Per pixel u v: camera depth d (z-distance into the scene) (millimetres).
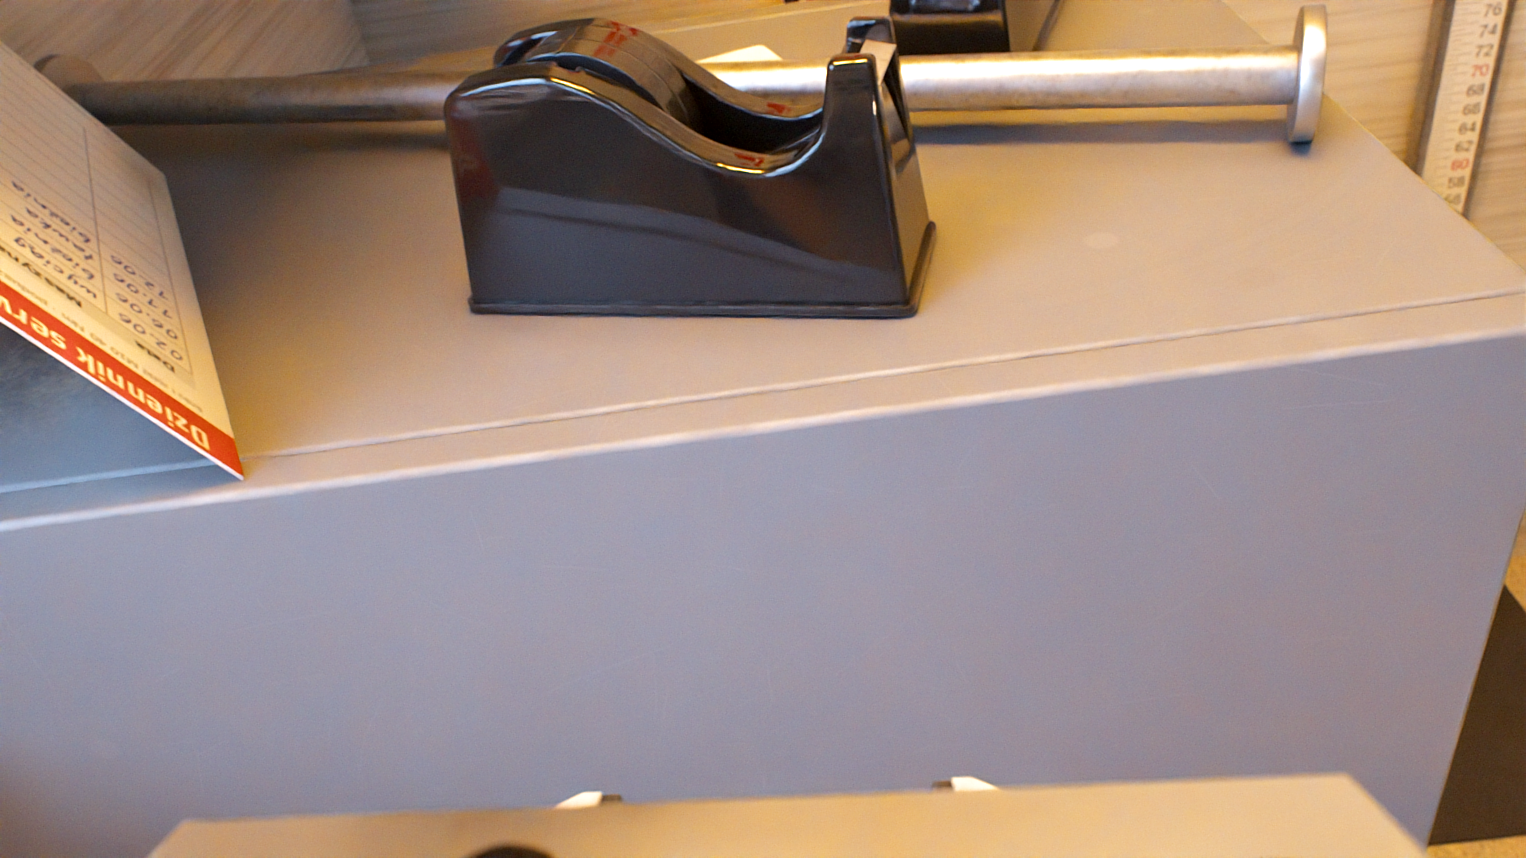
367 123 643
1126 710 460
